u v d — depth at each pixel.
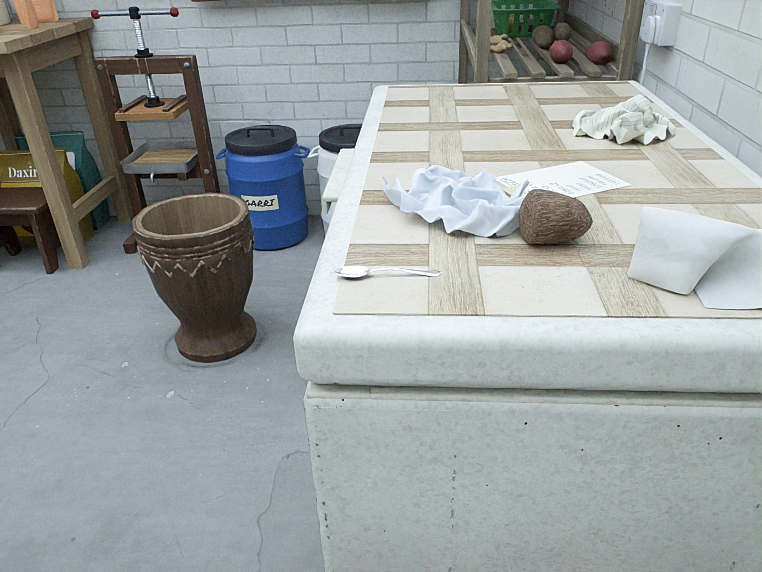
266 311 2.150
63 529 1.388
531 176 0.845
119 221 2.864
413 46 2.439
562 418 0.570
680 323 0.536
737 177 0.818
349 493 0.645
